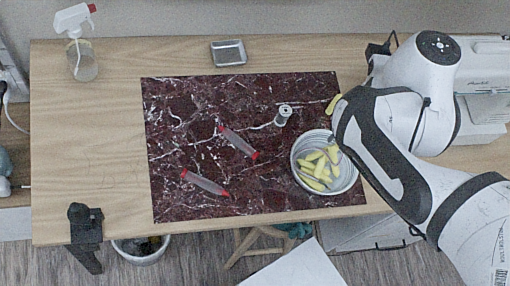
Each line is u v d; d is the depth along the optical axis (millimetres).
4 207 1291
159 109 1108
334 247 1828
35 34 1106
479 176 481
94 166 1043
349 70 1231
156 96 1118
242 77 1171
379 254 1947
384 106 609
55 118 1064
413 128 617
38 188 1009
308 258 1134
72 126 1064
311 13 1172
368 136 581
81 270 1744
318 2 1134
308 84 1195
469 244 453
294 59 1215
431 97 614
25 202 1293
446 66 600
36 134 1046
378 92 618
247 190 1079
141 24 1126
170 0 1059
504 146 1234
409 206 512
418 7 1201
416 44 610
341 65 1232
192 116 1116
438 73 604
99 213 919
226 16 1140
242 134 1121
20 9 1018
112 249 1786
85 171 1036
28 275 1710
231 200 1065
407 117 613
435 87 610
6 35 1093
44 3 1012
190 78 1147
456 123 625
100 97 1097
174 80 1139
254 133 1127
